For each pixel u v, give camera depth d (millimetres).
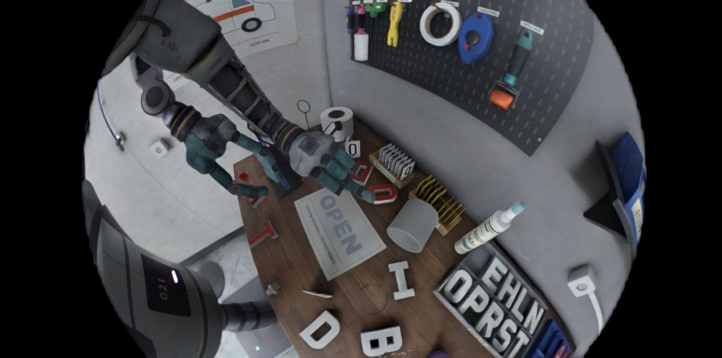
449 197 604
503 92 255
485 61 272
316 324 324
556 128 212
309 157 358
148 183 523
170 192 671
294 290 391
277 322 722
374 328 336
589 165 161
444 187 606
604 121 101
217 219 1061
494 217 312
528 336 233
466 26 229
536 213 317
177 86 437
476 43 232
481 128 381
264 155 378
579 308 160
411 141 647
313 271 429
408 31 381
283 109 920
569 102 164
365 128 849
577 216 206
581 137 164
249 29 508
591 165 156
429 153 595
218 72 168
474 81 321
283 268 427
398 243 483
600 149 112
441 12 276
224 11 373
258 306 638
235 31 473
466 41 245
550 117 208
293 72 803
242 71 206
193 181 768
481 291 358
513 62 202
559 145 218
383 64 535
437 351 278
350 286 408
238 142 322
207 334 218
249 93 261
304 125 1093
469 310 343
